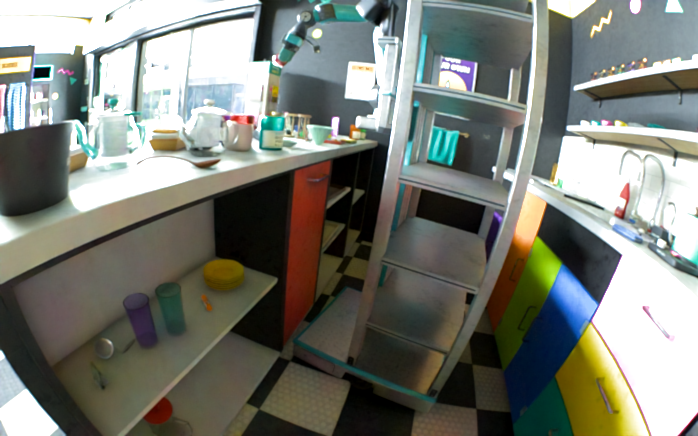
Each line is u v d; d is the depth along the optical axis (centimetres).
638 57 65.2
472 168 209.2
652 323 29.8
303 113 242.0
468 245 101.8
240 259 101.0
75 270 47.2
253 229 94.8
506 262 144.4
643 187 76.2
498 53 76.5
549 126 174.5
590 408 40.2
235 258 101.7
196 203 47.4
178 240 83.1
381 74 101.0
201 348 61.0
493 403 96.0
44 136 20.0
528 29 50.0
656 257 36.5
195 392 82.4
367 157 232.3
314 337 116.2
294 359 119.1
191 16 230.6
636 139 74.5
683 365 14.9
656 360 24.1
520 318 107.3
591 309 57.8
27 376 16.3
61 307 43.2
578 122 147.6
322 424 88.1
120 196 30.6
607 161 110.7
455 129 204.7
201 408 76.7
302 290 123.0
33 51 106.7
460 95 61.7
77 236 23.9
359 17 87.9
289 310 111.5
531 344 89.2
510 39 61.2
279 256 94.5
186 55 271.2
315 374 112.1
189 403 77.2
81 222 24.2
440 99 72.0
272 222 91.3
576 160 150.5
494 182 98.6
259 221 92.9
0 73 81.8
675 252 31.2
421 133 108.5
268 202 89.5
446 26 68.4
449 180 79.5
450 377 113.5
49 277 40.0
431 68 99.8
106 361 47.6
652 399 20.0
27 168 19.0
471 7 52.3
